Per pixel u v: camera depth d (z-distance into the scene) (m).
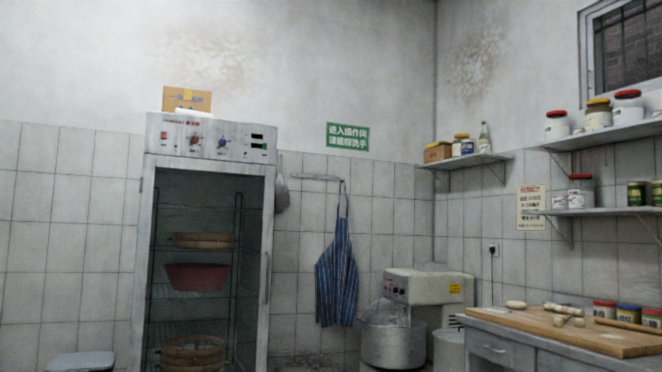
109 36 2.836
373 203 3.488
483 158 2.948
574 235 2.461
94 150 2.751
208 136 2.276
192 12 3.055
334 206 3.356
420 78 3.760
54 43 2.711
